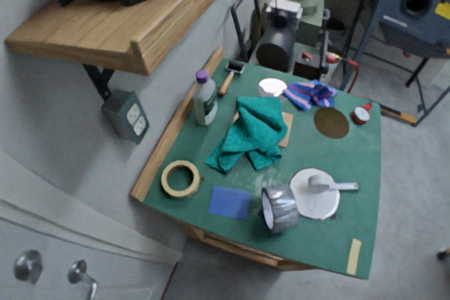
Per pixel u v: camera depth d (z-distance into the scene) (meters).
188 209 0.592
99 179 0.448
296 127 0.715
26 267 0.273
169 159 0.665
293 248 0.536
